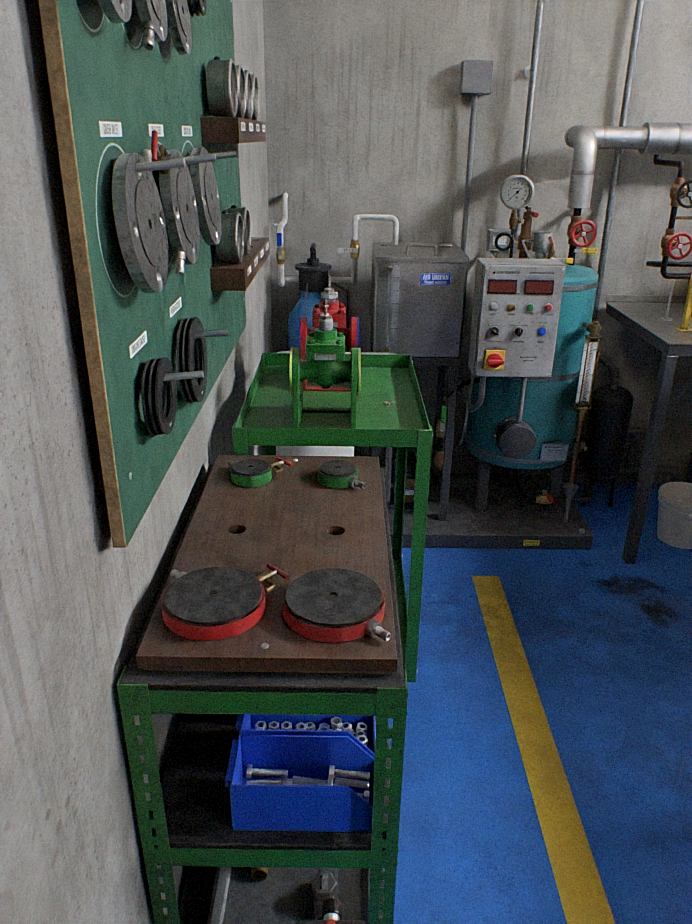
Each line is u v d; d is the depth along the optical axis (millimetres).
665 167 2827
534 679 2158
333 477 1464
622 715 2026
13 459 696
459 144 2795
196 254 1144
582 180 2506
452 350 2611
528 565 2734
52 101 722
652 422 2521
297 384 1675
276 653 1006
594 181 2849
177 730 1344
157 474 1087
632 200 2878
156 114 1050
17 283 699
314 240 2945
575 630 2375
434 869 1591
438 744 1922
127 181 822
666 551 2838
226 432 1947
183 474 1435
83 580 889
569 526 2879
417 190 2865
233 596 1077
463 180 2849
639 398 3223
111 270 861
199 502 1413
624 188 2860
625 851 1635
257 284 2575
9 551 690
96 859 943
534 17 2617
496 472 3375
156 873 1152
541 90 2716
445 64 2681
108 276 851
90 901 921
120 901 1048
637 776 1830
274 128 2773
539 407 2686
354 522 1349
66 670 836
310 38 2647
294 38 2647
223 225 1463
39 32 737
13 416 695
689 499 2955
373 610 1050
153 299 1051
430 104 2737
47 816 784
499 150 2804
